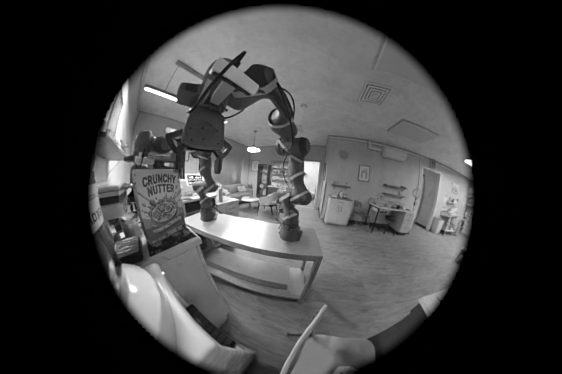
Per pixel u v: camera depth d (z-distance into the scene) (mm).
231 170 3886
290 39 303
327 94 1057
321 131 2406
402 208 1786
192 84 91
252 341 273
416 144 1144
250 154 4755
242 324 398
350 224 2569
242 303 596
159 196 238
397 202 1995
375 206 2030
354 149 2340
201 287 300
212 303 334
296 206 4232
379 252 1236
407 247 1108
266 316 507
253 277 736
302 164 599
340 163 2563
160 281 92
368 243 1571
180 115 1305
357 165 2385
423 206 1812
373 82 532
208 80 106
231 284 778
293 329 396
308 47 374
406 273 600
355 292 666
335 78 716
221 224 787
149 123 844
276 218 2736
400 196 1849
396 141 1540
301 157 578
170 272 187
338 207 2409
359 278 841
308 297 712
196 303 244
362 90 737
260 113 1817
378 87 557
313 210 3821
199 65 426
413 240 1248
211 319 284
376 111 1008
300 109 1595
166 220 269
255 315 503
